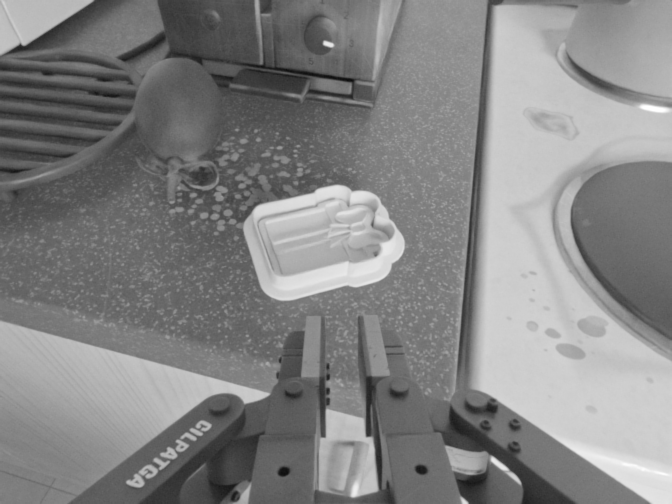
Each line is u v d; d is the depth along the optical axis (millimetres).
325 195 291
